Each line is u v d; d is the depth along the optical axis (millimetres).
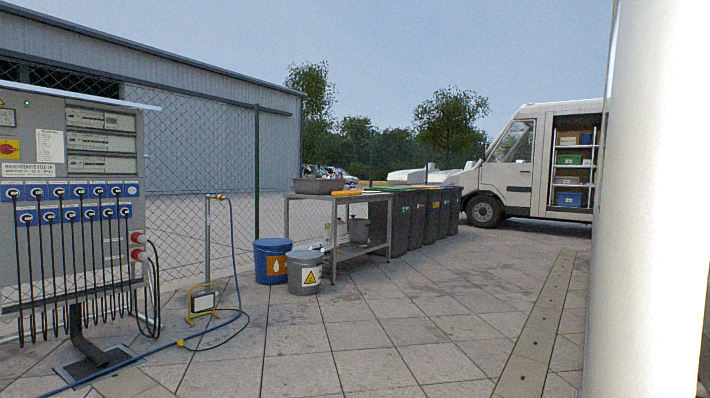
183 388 1713
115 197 2116
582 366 2020
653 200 169
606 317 323
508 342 2277
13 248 1772
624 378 211
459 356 2082
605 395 294
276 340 2211
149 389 1699
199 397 1649
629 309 210
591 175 6167
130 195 2182
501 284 3493
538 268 4150
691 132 120
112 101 1936
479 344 2237
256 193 3834
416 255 4624
